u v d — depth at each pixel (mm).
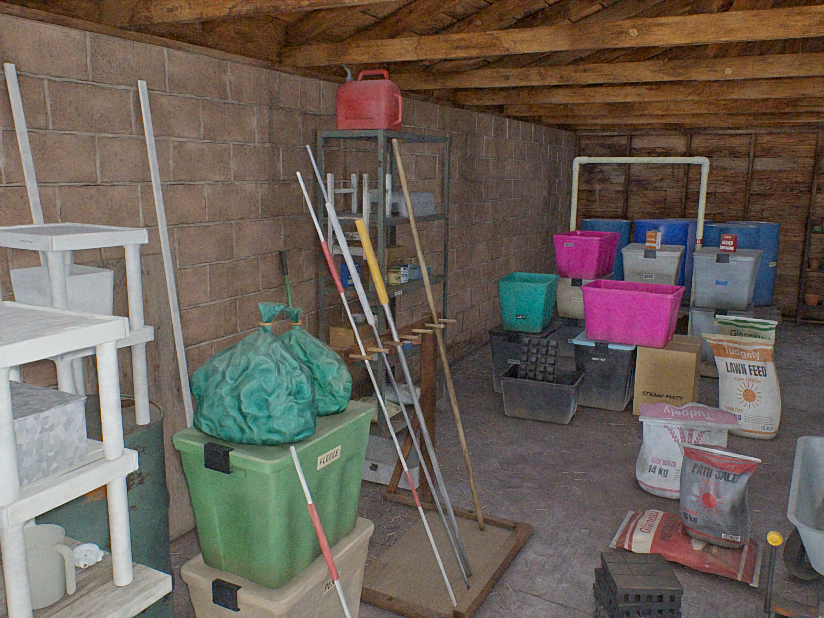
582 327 6544
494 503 3712
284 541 2129
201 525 2243
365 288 4354
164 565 2328
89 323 1504
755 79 6148
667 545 3141
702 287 6046
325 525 2344
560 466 4191
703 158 6810
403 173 3296
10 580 1357
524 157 7593
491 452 4389
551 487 3909
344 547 2403
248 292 3813
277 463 2008
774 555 2322
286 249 4069
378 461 4227
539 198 8199
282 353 2109
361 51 3771
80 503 2037
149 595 1595
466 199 6302
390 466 3835
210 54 3401
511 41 3383
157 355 3217
